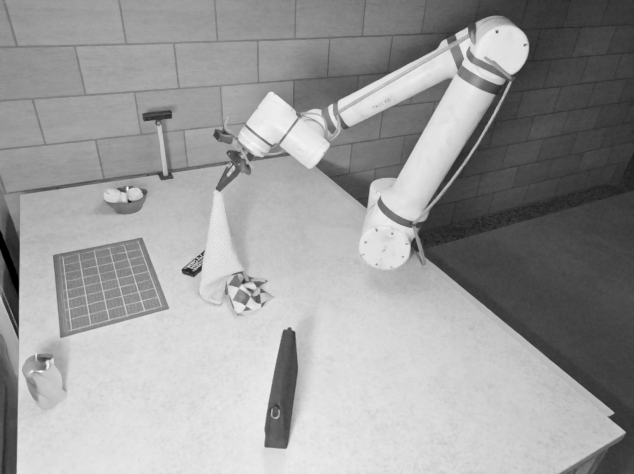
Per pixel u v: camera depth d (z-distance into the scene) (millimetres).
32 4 1832
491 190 3780
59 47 1940
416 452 1080
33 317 1388
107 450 1047
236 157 1383
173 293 1511
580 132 3954
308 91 2569
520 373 1300
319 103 2639
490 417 1172
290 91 2519
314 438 1096
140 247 1718
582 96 3725
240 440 1082
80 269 1589
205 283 1489
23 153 2070
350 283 1604
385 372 1276
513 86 3304
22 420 1100
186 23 2116
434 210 3571
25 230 1778
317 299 1523
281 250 1753
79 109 2086
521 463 1072
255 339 1356
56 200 1985
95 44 1993
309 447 1076
